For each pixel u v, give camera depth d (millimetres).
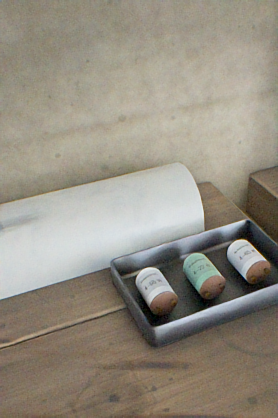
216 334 311
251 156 476
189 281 348
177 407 269
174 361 295
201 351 300
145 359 297
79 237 343
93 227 346
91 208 346
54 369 293
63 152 387
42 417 267
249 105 434
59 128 372
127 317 325
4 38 315
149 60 366
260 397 273
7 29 312
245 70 408
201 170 460
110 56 352
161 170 376
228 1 362
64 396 277
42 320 325
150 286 312
